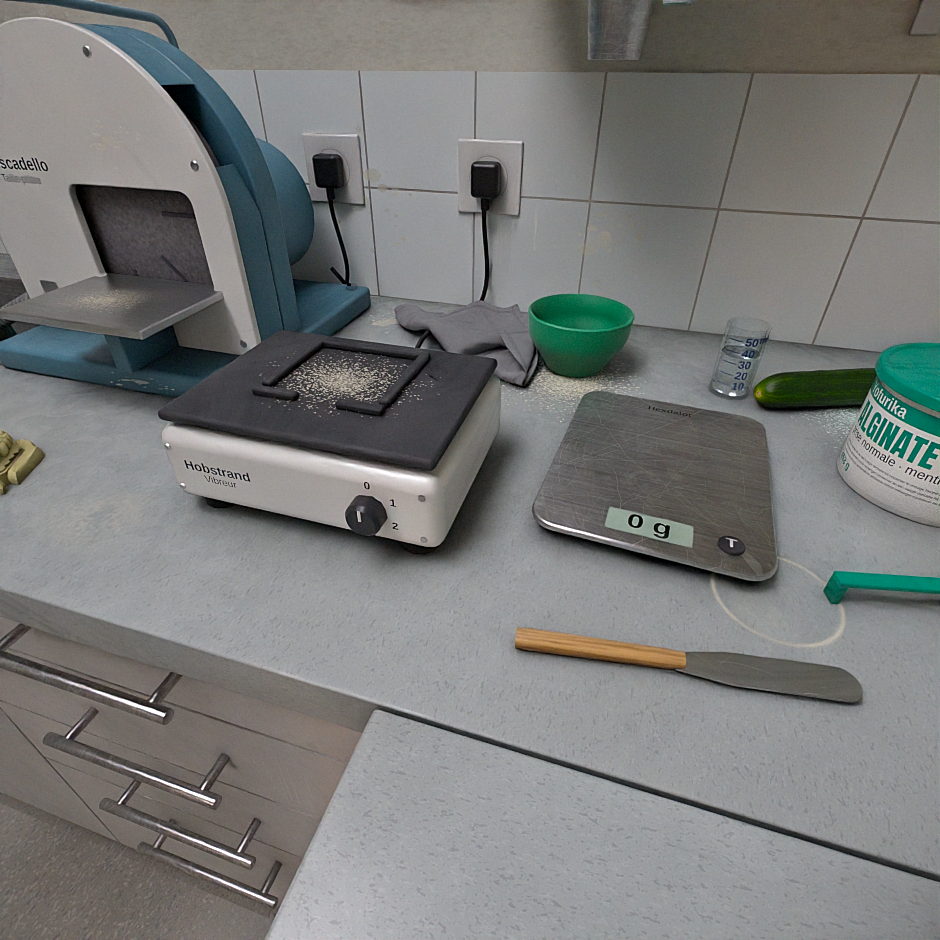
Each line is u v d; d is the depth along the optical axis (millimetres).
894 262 629
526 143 672
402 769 277
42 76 488
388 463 362
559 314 665
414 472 355
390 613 356
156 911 966
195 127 519
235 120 531
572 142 657
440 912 231
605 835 254
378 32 659
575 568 389
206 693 467
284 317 626
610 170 661
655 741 289
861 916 230
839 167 596
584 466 457
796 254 653
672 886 238
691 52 585
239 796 595
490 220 735
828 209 619
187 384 563
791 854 248
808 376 553
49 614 372
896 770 278
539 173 686
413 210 758
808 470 485
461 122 680
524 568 389
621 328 576
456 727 296
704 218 660
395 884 238
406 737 291
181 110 513
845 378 554
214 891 990
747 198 636
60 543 407
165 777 516
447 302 819
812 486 466
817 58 559
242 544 407
